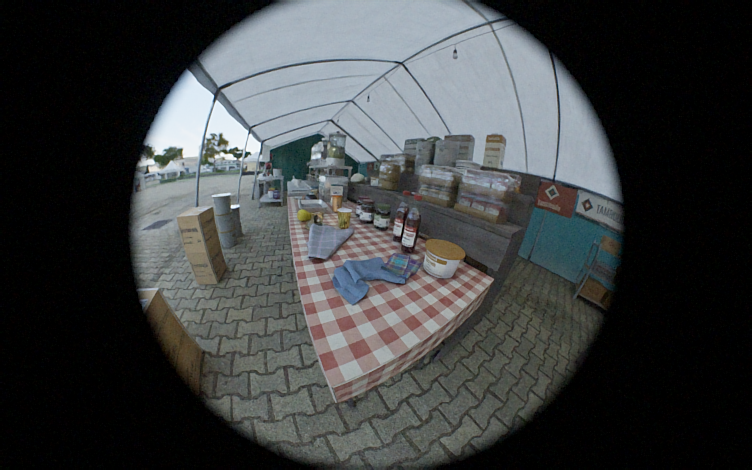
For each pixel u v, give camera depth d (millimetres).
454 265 451
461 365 723
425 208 781
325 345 229
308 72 1408
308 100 2315
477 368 684
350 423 405
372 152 5978
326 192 1346
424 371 708
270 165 5633
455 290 415
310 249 505
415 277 466
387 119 3376
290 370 609
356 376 185
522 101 1158
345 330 268
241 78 862
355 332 266
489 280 469
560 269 1725
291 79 1405
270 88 1382
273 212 3297
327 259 504
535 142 1530
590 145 738
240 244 1749
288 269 1498
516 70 858
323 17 530
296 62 1098
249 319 835
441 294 397
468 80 1406
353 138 5447
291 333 845
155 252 923
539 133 1354
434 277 474
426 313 329
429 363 761
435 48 1205
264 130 3005
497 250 487
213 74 566
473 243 572
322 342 233
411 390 595
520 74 867
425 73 1697
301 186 2090
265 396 419
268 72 998
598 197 1037
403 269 499
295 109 2654
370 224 914
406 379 661
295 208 1066
